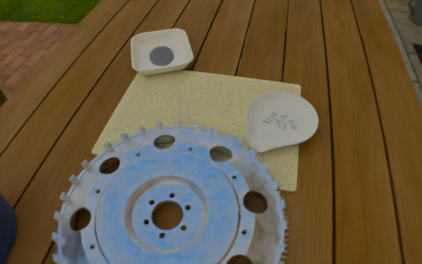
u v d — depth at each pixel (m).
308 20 0.672
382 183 0.381
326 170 0.400
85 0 2.442
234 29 0.651
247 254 0.299
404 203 0.358
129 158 0.386
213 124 0.461
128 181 0.363
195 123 0.421
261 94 0.470
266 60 0.571
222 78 0.534
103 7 0.759
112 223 0.326
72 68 0.582
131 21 0.697
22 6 2.475
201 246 0.307
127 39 0.644
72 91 0.533
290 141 0.419
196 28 0.660
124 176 0.367
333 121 0.460
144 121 0.471
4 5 2.510
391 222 0.343
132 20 0.700
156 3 0.765
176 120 0.469
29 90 0.542
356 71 0.542
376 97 0.496
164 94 0.511
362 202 0.364
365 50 0.588
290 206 0.368
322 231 0.342
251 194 0.382
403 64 0.554
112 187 0.357
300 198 0.374
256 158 0.391
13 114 0.499
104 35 0.660
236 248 0.304
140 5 0.753
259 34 0.635
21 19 2.297
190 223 0.334
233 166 0.372
